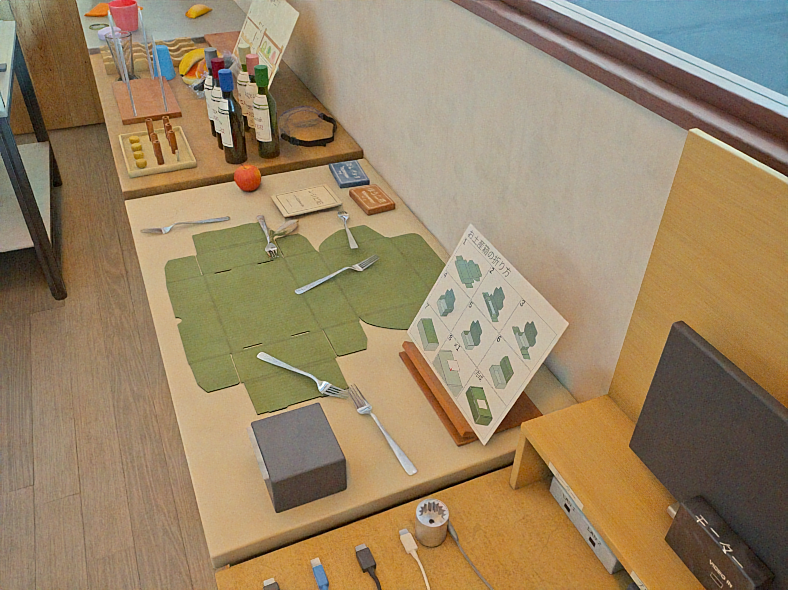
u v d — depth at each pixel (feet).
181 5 9.509
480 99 4.067
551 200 3.627
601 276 3.379
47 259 8.179
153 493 6.281
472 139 4.270
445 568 3.061
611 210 3.193
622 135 3.007
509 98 3.774
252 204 5.459
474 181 4.373
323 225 5.226
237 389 3.830
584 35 3.232
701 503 2.528
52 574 5.633
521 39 3.477
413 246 4.999
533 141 3.655
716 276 2.506
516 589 2.988
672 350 2.525
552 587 2.998
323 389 3.817
